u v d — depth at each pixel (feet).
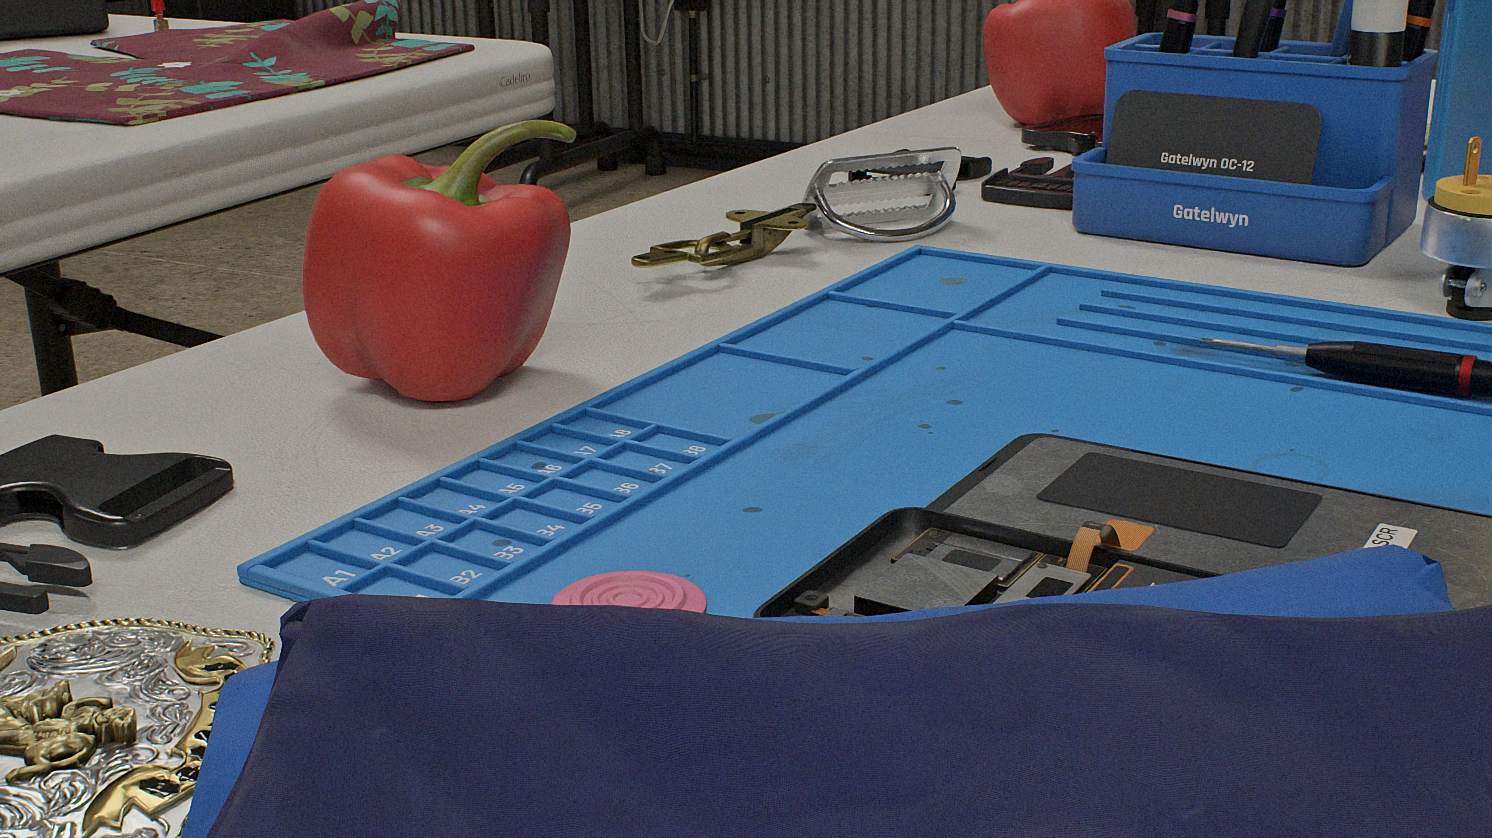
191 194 3.192
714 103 12.291
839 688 0.918
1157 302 2.036
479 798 0.887
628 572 1.350
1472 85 2.429
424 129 3.740
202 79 3.684
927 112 3.258
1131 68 2.369
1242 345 1.819
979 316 2.004
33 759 1.051
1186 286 2.082
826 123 11.944
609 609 0.969
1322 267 2.203
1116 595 1.039
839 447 1.621
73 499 1.469
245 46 3.859
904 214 2.466
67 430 1.726
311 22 3.981
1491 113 2.475
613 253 2.332
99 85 3.623
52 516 1.500
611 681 0.923
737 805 0.877
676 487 1.537
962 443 1.625
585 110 12.141
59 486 1.494
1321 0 10.187
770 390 1.775
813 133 12.016
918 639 0.942
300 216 11.340
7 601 1.308
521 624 0.956
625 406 1.738
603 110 12.741
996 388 1.769
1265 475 1.523
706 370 1.839
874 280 2.154
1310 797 0.832
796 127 12.051
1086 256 2.273
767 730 0.903
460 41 4.263
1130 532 1.414
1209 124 2.320
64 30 4.450
